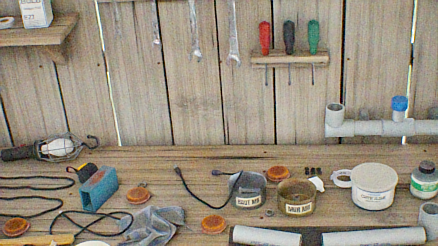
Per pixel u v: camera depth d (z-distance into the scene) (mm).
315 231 1549
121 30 1772
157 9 1747
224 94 1848
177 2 1715
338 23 1704
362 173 1625
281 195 1668
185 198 1708
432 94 1786
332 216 1601
